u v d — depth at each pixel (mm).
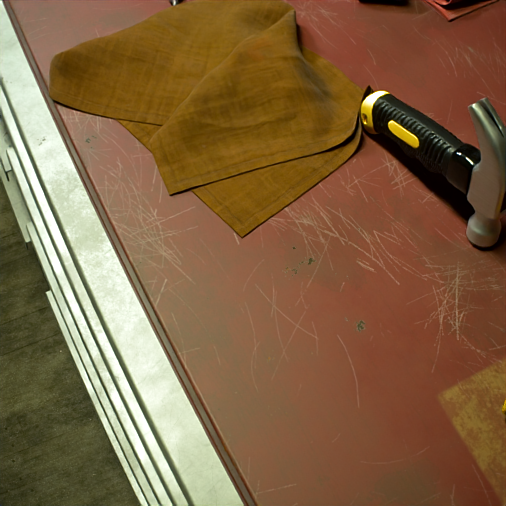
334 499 440
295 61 608
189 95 587
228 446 455
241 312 507
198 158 572
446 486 449
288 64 605
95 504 1360
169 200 553
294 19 632
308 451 457
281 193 563
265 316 507
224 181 565
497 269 543
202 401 470
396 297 523
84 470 1395
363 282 528
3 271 1622
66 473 1388
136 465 905
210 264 526
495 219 520
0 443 1406
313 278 526
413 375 491
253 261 530
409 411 476
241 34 630
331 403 476
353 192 571
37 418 1444
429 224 561
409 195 574
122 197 551
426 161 551
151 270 519
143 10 671
